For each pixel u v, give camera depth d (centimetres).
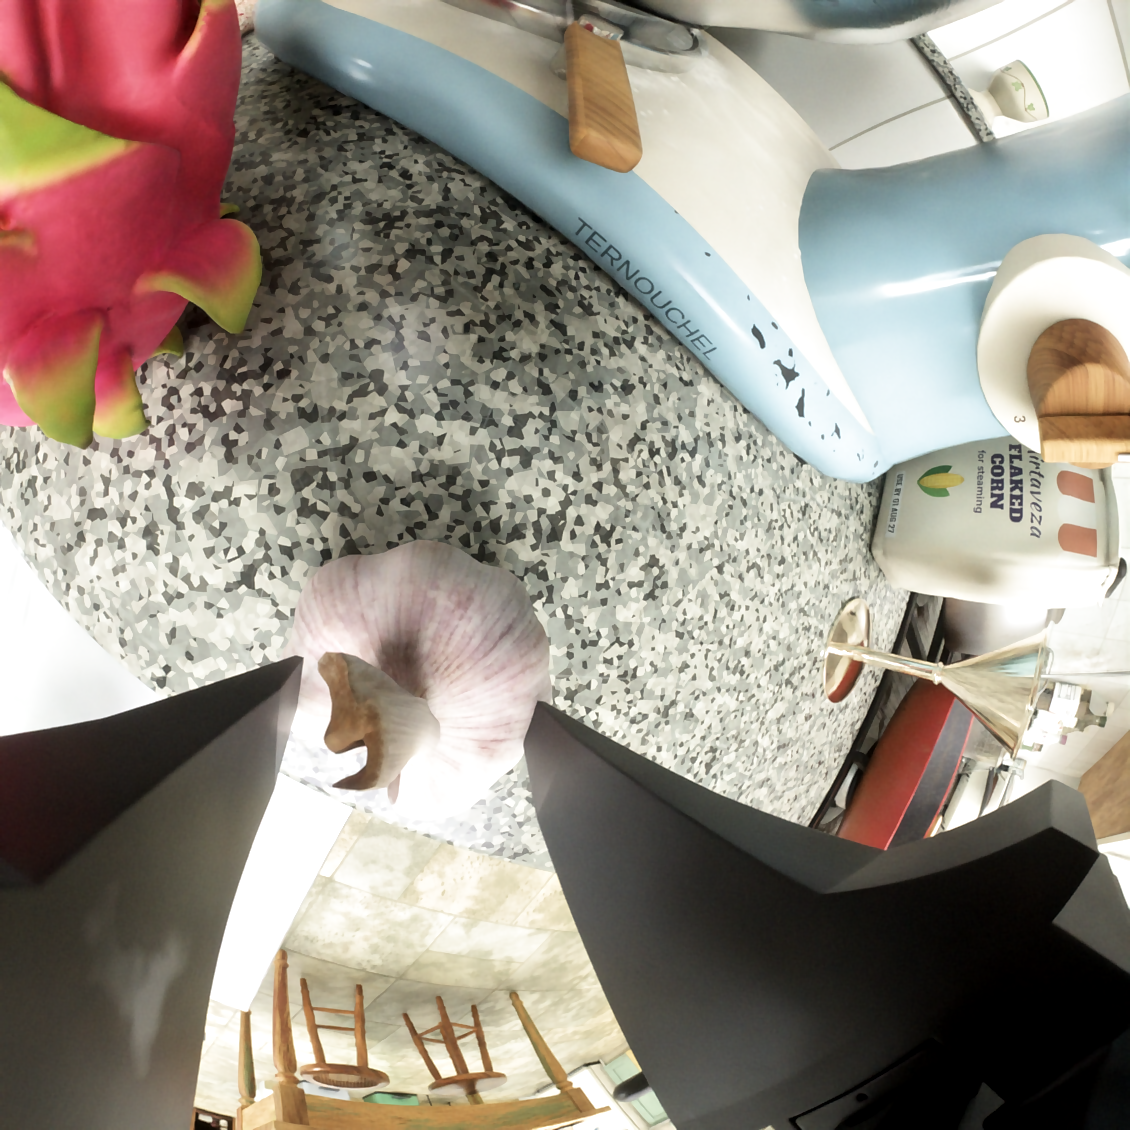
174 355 6.8
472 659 6.4
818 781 18.9
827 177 10.4
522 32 5.8
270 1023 68.5
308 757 8.7
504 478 10.4
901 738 19.3
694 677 13.6
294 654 6.2
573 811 5.3
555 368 10.8
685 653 13.3
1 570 7.5
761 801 16.4
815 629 16.8
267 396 7.9
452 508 9.9
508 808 11.0
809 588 16.3
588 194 7.7
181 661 7.3
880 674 21.3
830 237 9.3
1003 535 11.7
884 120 12.4
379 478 9.2
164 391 6.8
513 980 114.2
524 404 10.5
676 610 13.0
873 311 9.0
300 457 8.4
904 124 11.4
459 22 5.1
